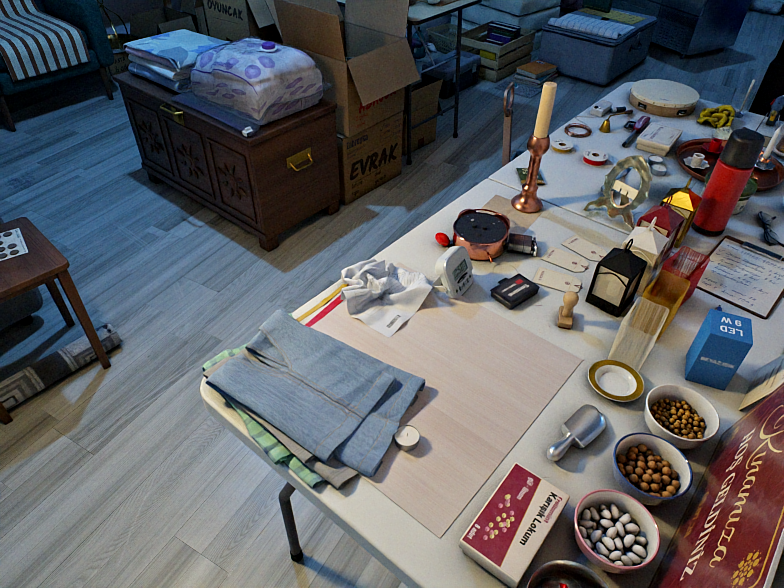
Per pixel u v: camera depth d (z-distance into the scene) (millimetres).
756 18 5120
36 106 3489
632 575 718
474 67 3739
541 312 1080
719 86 3893
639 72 4067
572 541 750
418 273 1126
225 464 1659
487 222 1221
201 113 2221
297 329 978
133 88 2424
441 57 3720
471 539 714
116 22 4124
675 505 790
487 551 703
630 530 727
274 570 1436
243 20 2540
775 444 642
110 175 2882
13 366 1926
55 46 3138
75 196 2730
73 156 3024
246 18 2523
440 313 1073
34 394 1839
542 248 1233
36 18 3311
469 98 3673
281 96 2137
